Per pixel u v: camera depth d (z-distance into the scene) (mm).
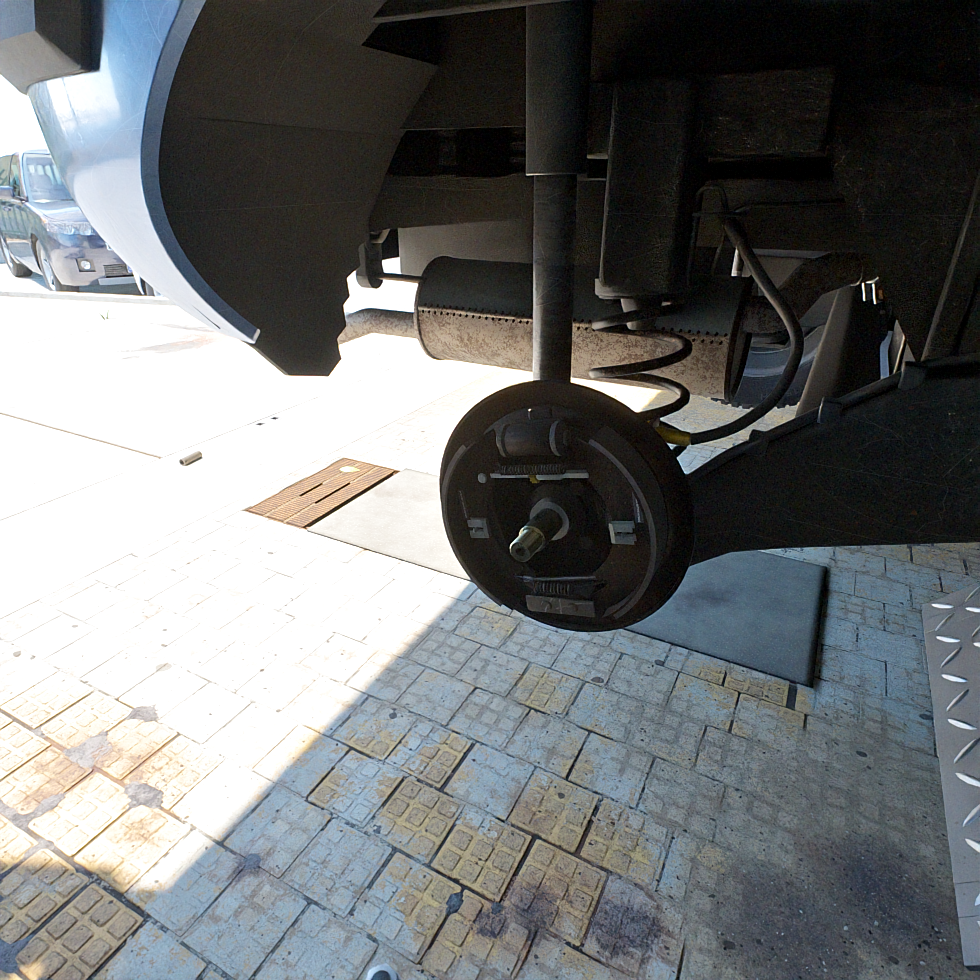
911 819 846
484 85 669
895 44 512
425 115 710
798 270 728
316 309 791
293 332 769
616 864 786
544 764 918
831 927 725
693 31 569
